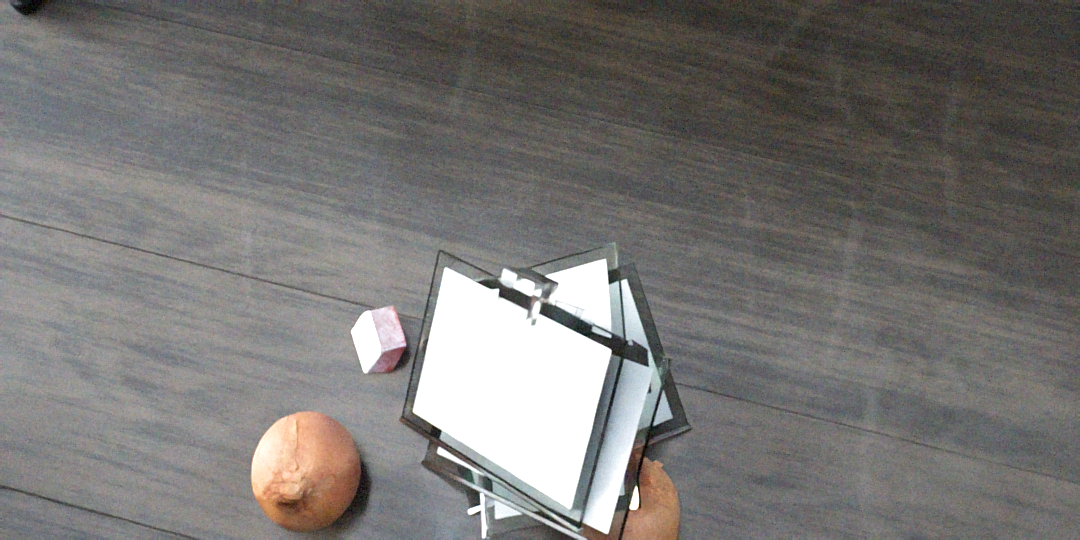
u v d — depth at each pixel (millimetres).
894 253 856
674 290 848
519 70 908
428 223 867
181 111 899
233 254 860
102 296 850
